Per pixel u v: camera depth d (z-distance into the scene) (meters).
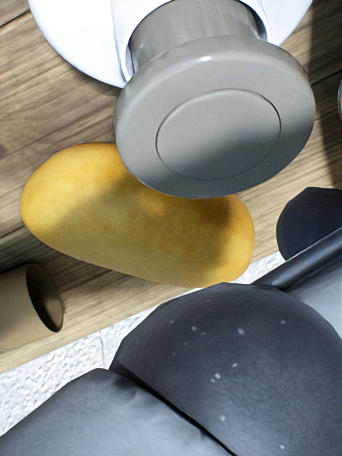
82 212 0.437
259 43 0.266
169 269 0.475
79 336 0.620
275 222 0.559
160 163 0.287
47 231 0.455
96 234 0.444
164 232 0.446
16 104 0.456
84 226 0.441
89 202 0.435
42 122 0.468
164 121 0.273
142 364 0.070
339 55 0.464
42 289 0.565
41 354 0.629
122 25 0.301
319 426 0.067
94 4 0.323
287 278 0.079
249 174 0.298
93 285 0.579
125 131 0.275
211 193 0.303
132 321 0.646
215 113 0.273
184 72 0.261
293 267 0.080
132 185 0.439
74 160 0.443
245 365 0.067
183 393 0.067
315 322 0.072
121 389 0.067
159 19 0.290
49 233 0.456
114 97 0.462
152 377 0.069
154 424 0.064
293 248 0.135
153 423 0.064
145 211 0.439
